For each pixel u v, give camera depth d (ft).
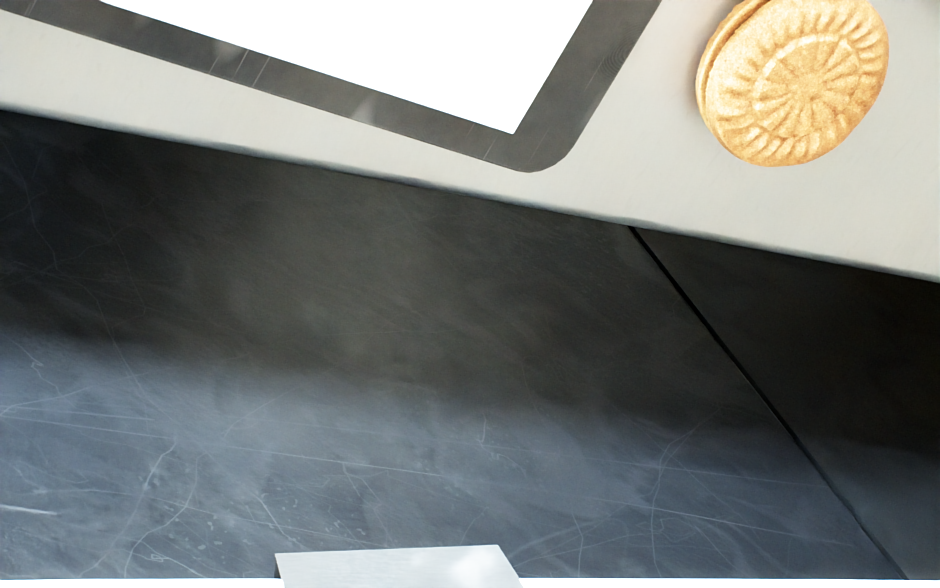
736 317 2.564
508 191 2.038
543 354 2.334
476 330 2.321
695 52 2.031
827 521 2.286
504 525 2.064
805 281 2.706
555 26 1.950
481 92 1.958
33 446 1.893
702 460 2.288
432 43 1.918
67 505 1.849
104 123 1.873
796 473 2.339
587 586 0.391
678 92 2.046
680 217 2.117
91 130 2.345
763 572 2.167
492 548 0.402
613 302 2.481
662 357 2.425
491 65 1.948
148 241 2.216
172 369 2.059
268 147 1.934
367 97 1.929
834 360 2.572
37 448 1.893
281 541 1.920
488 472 2.123
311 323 2.211
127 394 2.002
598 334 2.412
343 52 1.894
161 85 1.871
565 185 2.056
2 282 2.066
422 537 2.001
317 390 2.122
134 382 2.021
